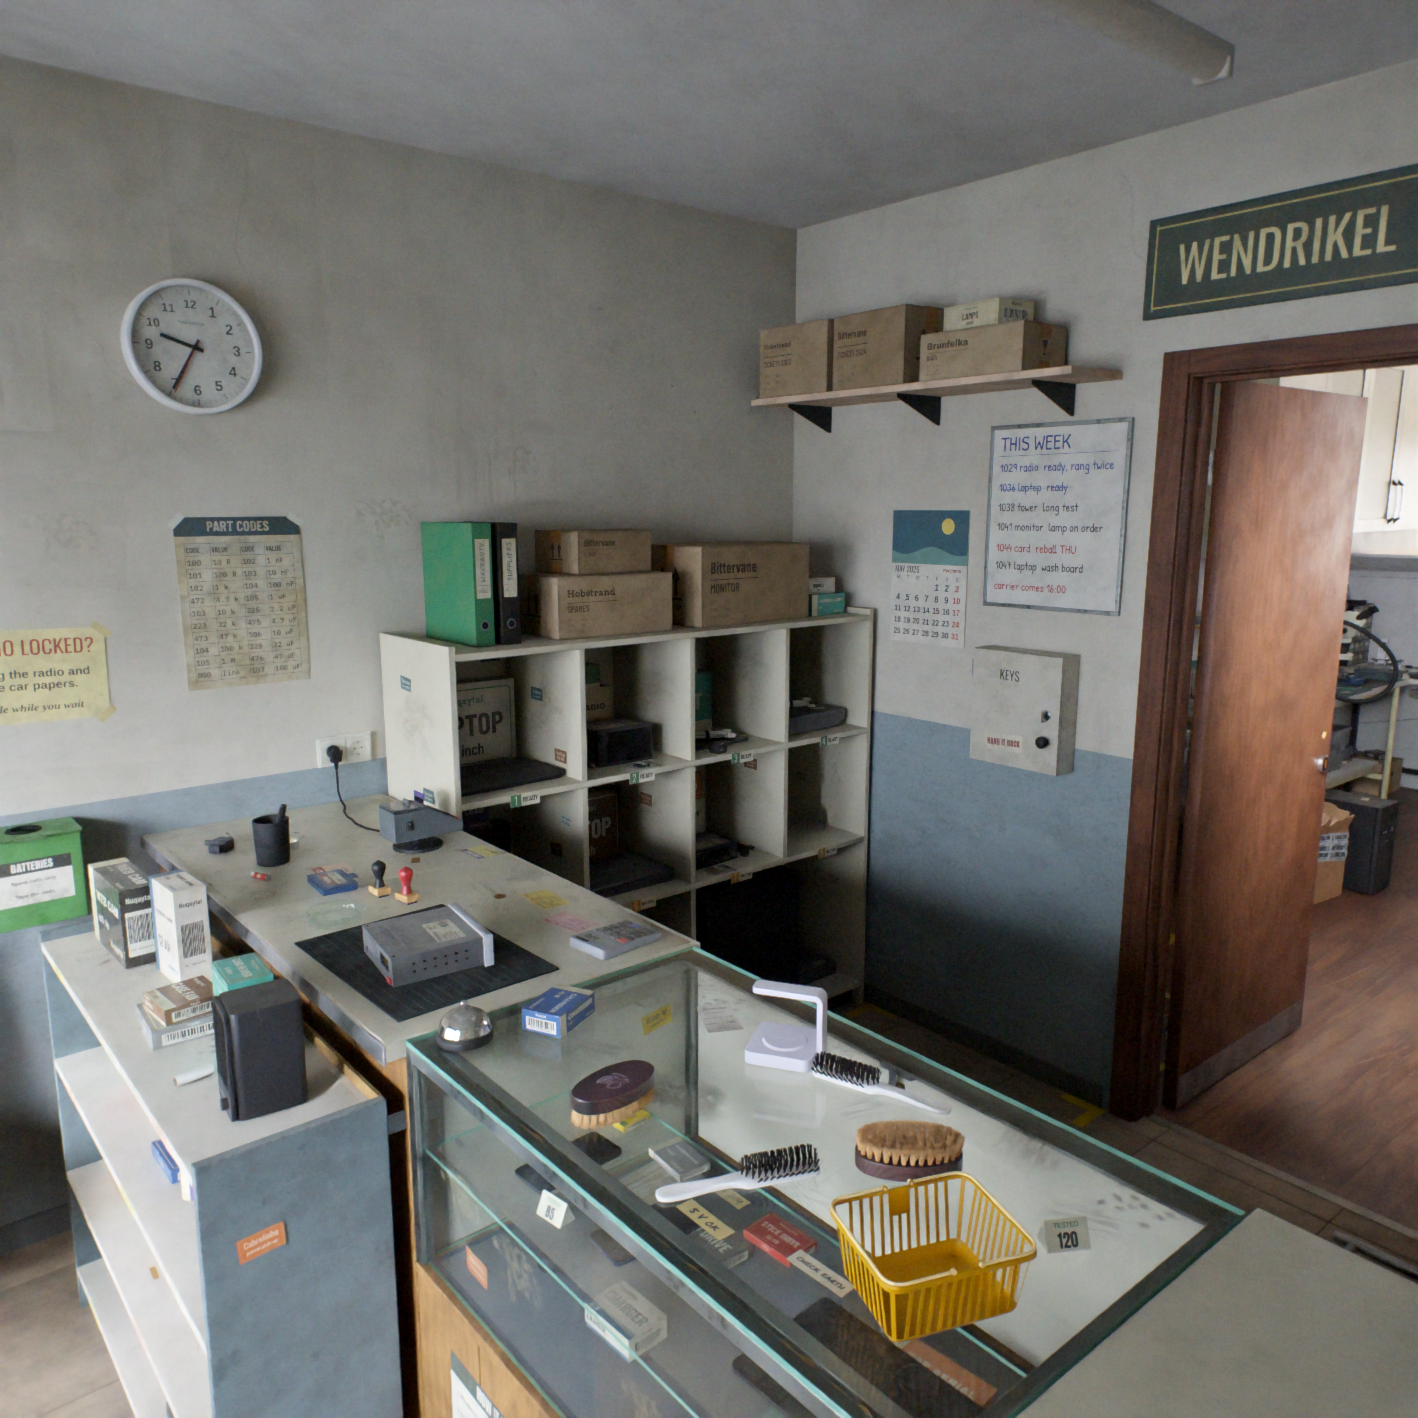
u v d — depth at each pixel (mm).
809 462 3859
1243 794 3233
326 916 2179
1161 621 2931
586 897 2278
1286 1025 3680
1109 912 3171
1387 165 2435
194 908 2087
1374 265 2460
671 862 3398
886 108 2625
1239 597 3040
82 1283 2423
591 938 2015
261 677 2844
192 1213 1853
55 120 2408
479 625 2850
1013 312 3014
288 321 2766
